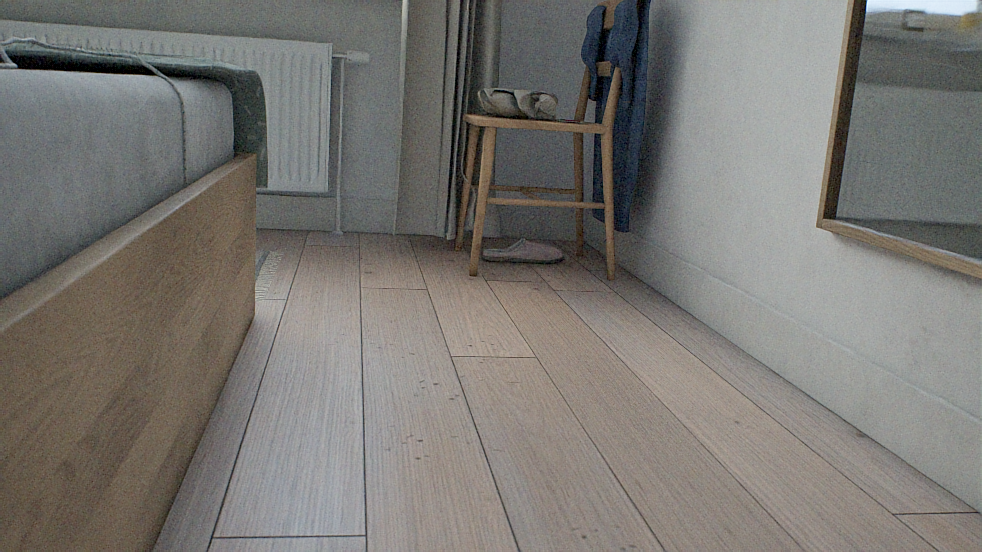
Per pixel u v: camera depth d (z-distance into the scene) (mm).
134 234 848
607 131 2493
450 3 2728
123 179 931
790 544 1067
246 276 1750
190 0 2877
